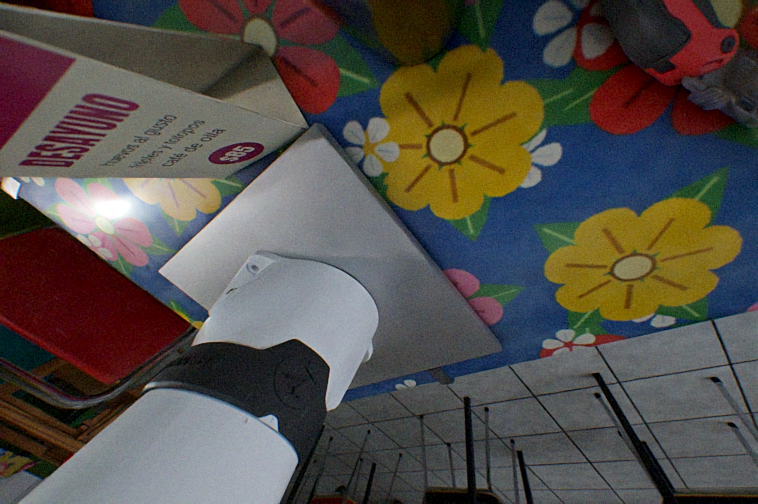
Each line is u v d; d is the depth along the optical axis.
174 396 0.141
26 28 0.080
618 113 0.161
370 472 2.228
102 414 1.207
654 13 0.118
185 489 0.111
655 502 1.722
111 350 0.495
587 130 0.168
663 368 1.147
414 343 0.288
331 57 0.175
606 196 0.186
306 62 0.179
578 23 0.144
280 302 0.210
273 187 0.222
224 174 0.230
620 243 0.201
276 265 0.248
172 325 0.576
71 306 0.489
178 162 0.176
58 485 0.107
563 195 0.191
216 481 0.119
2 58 0.075
